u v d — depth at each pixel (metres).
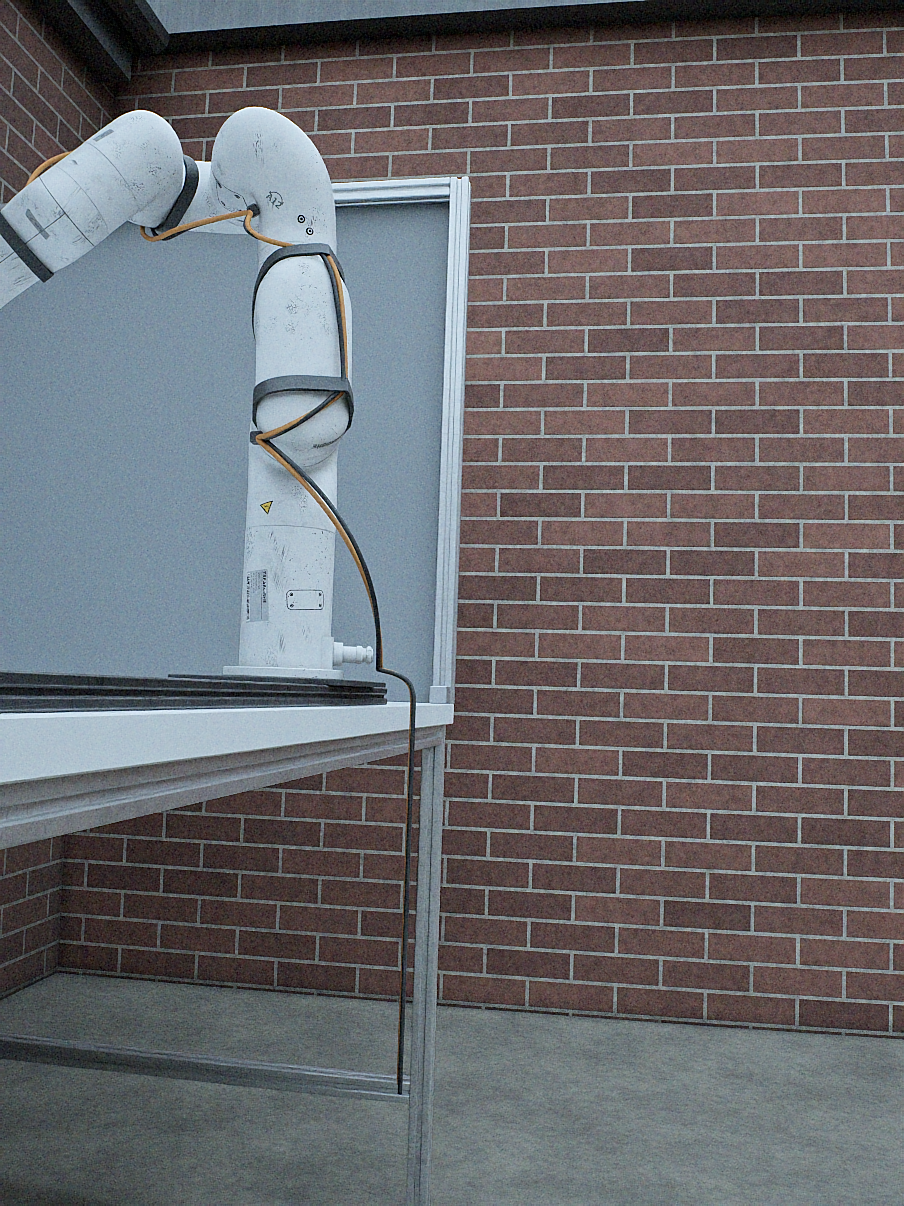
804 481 2.706
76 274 1.833
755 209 2.791
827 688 2.650
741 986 2.615
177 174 1.114
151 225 1.189
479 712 2.780
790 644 2.674
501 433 2.840
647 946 2.659
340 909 2.788
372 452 1.710
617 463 2.785
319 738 0.935
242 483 1.743
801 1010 2.588
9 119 2.578
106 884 2.894
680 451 2.762
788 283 2.759
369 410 1.718
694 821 2.670
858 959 2.579
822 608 2.670
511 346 2.858
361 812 2.803
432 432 1.697
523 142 2.907
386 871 2.779
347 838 2.803
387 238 1.741
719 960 2.629
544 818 2.729
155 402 1.784
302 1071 1.598
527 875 2.722
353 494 1.709
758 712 2.671
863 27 2.791
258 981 2.804
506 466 2.830
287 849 2.825
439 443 1.693
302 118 3.017
